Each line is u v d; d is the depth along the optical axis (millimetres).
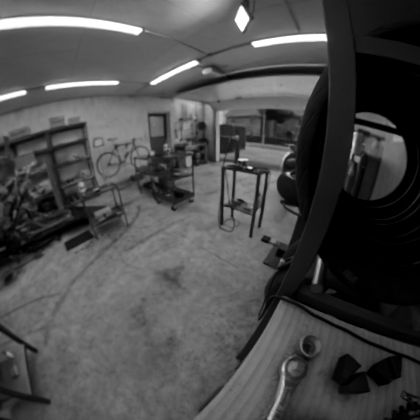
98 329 807
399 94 151
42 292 929
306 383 123
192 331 902
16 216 1138
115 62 1516
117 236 1890
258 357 182
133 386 508
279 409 90
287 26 834
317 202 209
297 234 1310
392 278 181
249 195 3082
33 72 797
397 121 321
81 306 942
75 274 1239
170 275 1372
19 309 660
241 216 2342
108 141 3463
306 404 92
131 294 1149
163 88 3335
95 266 1385
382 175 817
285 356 174
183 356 735
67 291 1035
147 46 1309
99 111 2958
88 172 3227
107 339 756
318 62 1380
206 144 6000
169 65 2020
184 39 1269
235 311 1042
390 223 327
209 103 4916
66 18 369
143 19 774
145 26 893
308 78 1804
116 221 2233
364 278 223
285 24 811
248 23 731
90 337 731
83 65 1267
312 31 783
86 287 1129
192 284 1287
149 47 1344
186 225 2143
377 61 75
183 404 452
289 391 111
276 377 145
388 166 712
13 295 744
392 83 147
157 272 1398
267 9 654
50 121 1910
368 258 258
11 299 695
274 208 2563
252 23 908
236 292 1201
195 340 841
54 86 1386
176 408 426
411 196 299
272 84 2511
